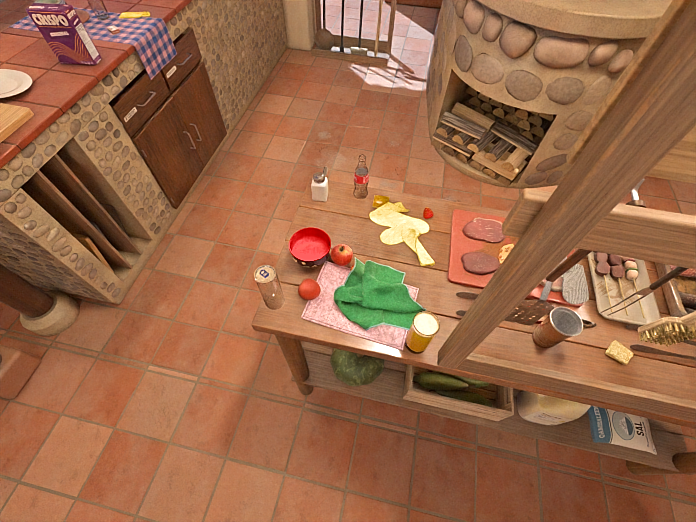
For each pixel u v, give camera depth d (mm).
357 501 1475
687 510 1480
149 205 2004
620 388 806
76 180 1546
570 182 387
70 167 1658
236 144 2731
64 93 1424
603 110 339
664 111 287
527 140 2377
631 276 1056
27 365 1690
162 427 1616
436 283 1055
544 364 925
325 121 2920
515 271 508
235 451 1568
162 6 1886
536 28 1727
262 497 1476
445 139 2587
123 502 1457
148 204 1995
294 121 2908
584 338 967
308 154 2684
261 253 2165
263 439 1597
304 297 981
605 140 334
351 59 3437
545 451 1594
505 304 589
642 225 442
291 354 1167
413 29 3863
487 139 2478
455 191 2495
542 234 436
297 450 1576
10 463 1526
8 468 1516
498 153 2395
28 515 1427
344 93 3148
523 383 889
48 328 1789
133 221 1956
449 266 1074
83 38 1466
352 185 1278
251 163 2614
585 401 891
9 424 1610
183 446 1577
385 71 3368
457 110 2587
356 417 1657
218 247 2184
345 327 967
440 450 1587
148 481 1500
